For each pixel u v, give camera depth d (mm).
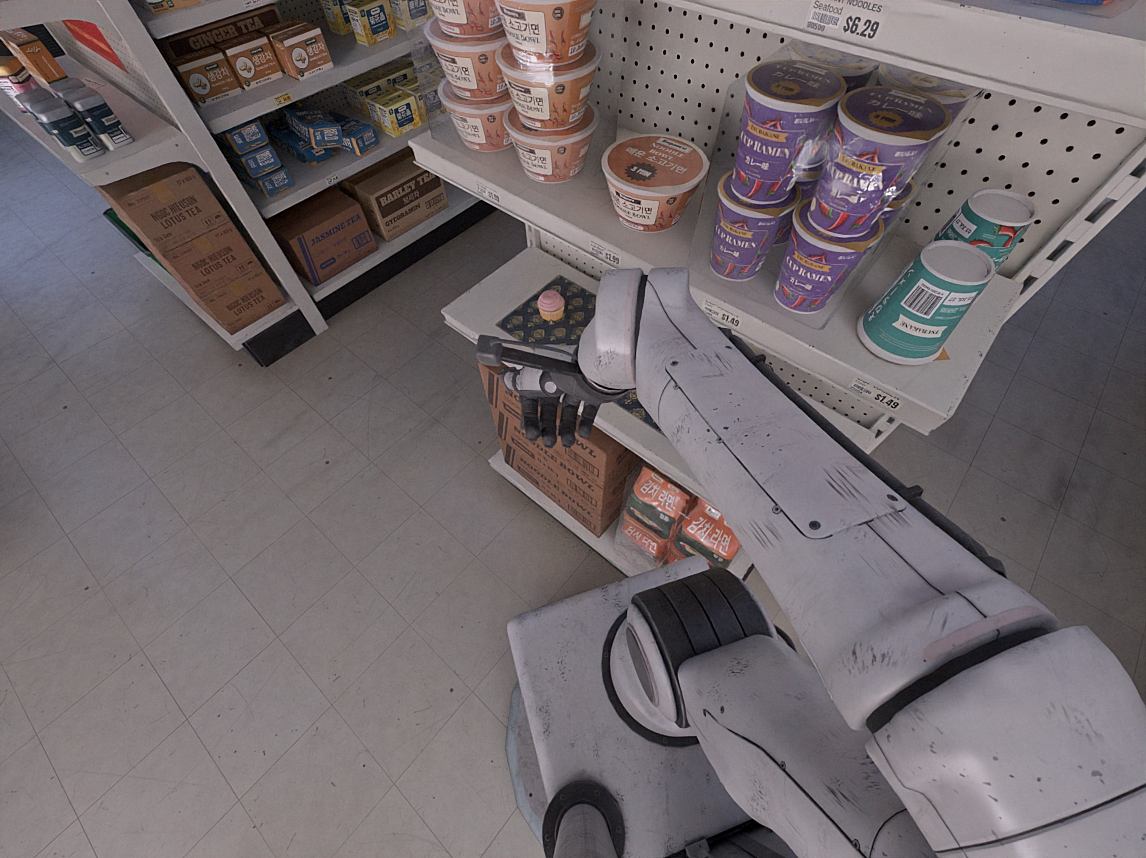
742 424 243
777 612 1609
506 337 1071
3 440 2009
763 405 251
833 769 247
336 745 1426
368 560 1720
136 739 1442
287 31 1690
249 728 1452
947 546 181
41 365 2223
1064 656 138
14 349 2277
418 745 1423
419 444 1975
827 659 180
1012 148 564
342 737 1436
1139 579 1657
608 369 354
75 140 1431
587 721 575
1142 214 2715
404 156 2355
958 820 146
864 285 627
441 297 2438
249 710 1477
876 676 160
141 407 2091
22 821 1346
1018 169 572
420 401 2092
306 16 1984
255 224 1839
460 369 2185
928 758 146
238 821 1337
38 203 2895
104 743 1439
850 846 218
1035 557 1700
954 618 154
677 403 275
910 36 352
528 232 1220
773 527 207
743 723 304
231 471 1919
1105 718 132
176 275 1870
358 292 2404
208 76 1612
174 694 1503
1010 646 149
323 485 1881
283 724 1456
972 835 143
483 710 1468
